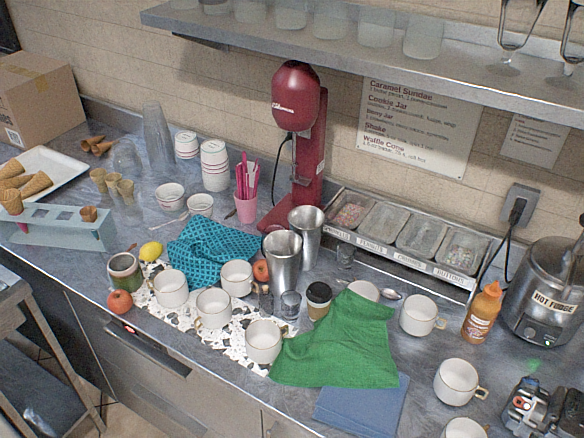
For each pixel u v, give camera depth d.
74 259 1.361
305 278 1.308
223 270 1.261
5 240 1.422
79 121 1.965
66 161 1.734
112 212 1.527
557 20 0.941
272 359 1.083
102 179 1.565
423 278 1.303
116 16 1.607
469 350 1.128
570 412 0.860
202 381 1.212
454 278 1.199
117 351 1.456
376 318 1.184
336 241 1.418
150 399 1.492
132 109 1.859
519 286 1.099
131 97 1.819
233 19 1.162
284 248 1.233
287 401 1.028
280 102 1.140
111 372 1.636
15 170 1.653
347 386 1.040
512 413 0.923
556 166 1.111
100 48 1.749
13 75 1.737
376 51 0.999
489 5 0.992
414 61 0.958
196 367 1.111
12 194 1.375
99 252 1.384
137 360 1.400
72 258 1.364
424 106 1.199
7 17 1.929
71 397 1.776
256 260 1.361
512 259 1.297
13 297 1.263
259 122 1.540
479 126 1.157
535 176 1.153
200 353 1.121
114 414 1.933
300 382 1.062
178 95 1.671
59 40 1.854
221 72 1.502
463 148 1.208
